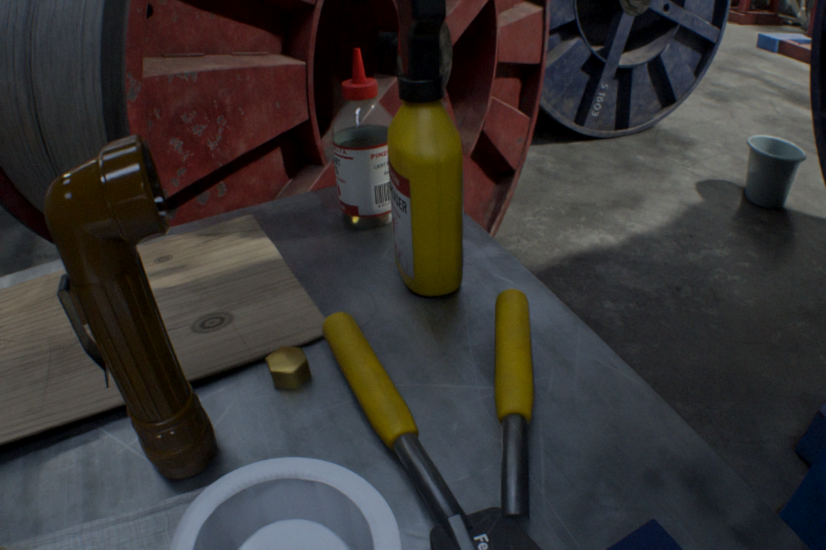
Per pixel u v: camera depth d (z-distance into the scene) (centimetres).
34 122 105.8
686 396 146.9
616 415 36.5
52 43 92.6
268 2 94.1
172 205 92.1
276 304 47.3
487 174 195.6
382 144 53.0
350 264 52.6
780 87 400.9
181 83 79.7
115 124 74.7
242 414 38.0
